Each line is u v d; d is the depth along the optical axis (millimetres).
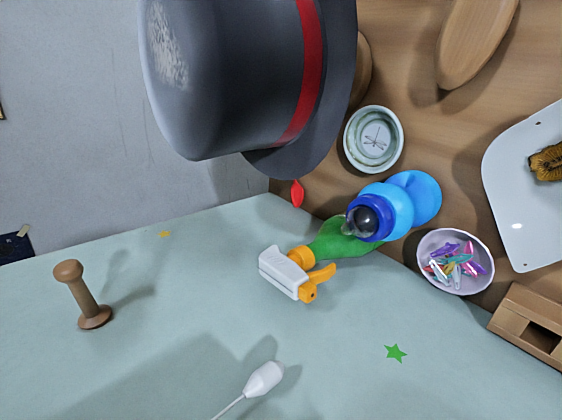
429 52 355
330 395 264
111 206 1172
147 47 312
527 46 290
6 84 838
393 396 268
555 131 277
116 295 344
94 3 896
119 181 1155
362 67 405
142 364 273
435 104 364
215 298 355
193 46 246
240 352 293
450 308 378
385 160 421
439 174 382
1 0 770
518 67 299
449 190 378
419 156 395
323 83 318
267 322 330
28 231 1016
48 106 919
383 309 365
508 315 324
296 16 276
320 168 531
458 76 304
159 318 321
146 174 1217
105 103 1019
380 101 416
